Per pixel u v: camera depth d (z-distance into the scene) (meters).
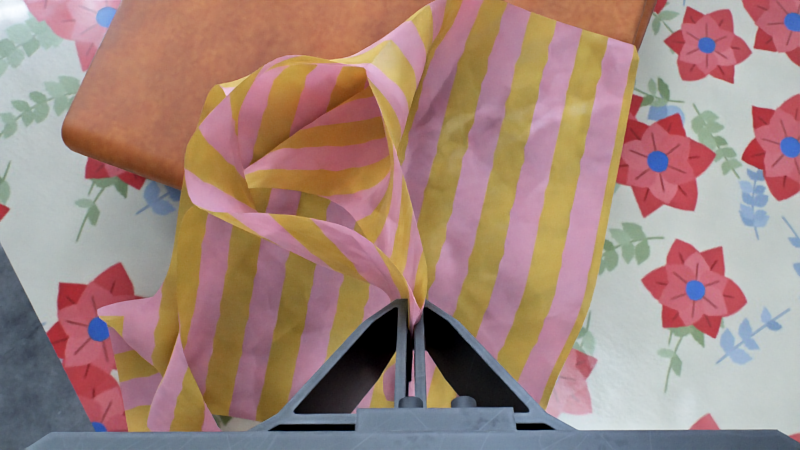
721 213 0.362
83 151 0.306
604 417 0.337
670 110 0.371
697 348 0.347
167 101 0.305
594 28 0.325
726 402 0.342
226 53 0.311
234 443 0.070
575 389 0.339
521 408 0.111
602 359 0.343
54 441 0.071
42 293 0.331
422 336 0.119
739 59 0.380
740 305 0.353
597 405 0.338
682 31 0.381
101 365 0.326
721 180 0.365
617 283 0.351
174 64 0.308
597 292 0.349
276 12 0.316
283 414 0.108
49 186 0.341
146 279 0.336
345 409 0.131
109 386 0.325
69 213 0.339
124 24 0.310
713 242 0.358
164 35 0.310
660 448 0.068
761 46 0.382
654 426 0.338
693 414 0.340
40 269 0.333
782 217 0.363
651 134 0.368
